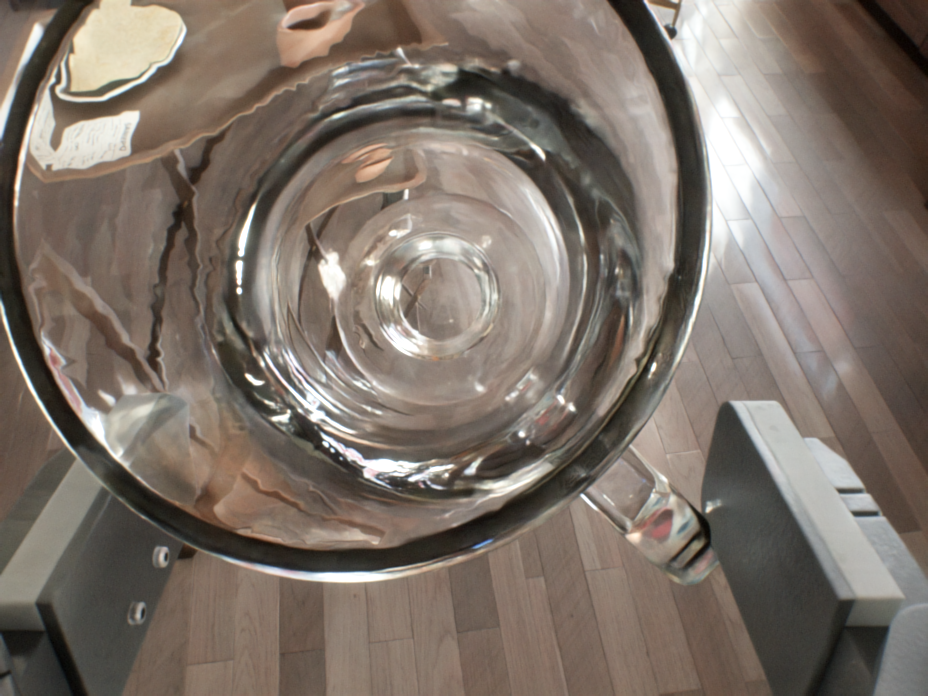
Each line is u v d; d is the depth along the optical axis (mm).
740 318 1682
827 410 1537
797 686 83
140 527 95
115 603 87
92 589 82
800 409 1535
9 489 1346
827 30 2497
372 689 1168
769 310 1701
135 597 93
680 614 1263
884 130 2157
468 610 1251
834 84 2294
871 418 1530
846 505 92
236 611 1232
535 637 1229
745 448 98
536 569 1300
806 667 81
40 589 75
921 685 65
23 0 2383
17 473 1366
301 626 1222
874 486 1432
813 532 82
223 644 1199
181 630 1209
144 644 1193
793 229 1874
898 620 71
